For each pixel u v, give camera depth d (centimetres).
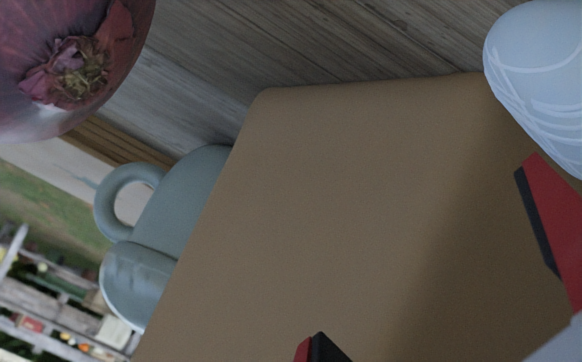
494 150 31.6
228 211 40.7
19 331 1489.2
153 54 45.6
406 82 35.0
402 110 34.4
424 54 33.1
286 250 36.2
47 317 1258.6
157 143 62.4
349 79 37.9
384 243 31.8
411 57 33.5
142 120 58.4
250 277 37.2
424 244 30.9
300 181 37.5
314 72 38.8
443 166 31.5
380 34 32.9
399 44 33.0
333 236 34.3
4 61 27.1
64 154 66.5
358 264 32.6
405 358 30.6
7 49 26.9
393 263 31.0
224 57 41.7
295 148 38.9
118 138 63.4
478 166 31.4
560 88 23.3
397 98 34.8
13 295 1241.3
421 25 31.0
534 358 10.3
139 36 29.3
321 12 33.3
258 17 36.0
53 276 1384.9
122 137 63.6
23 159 76.4
